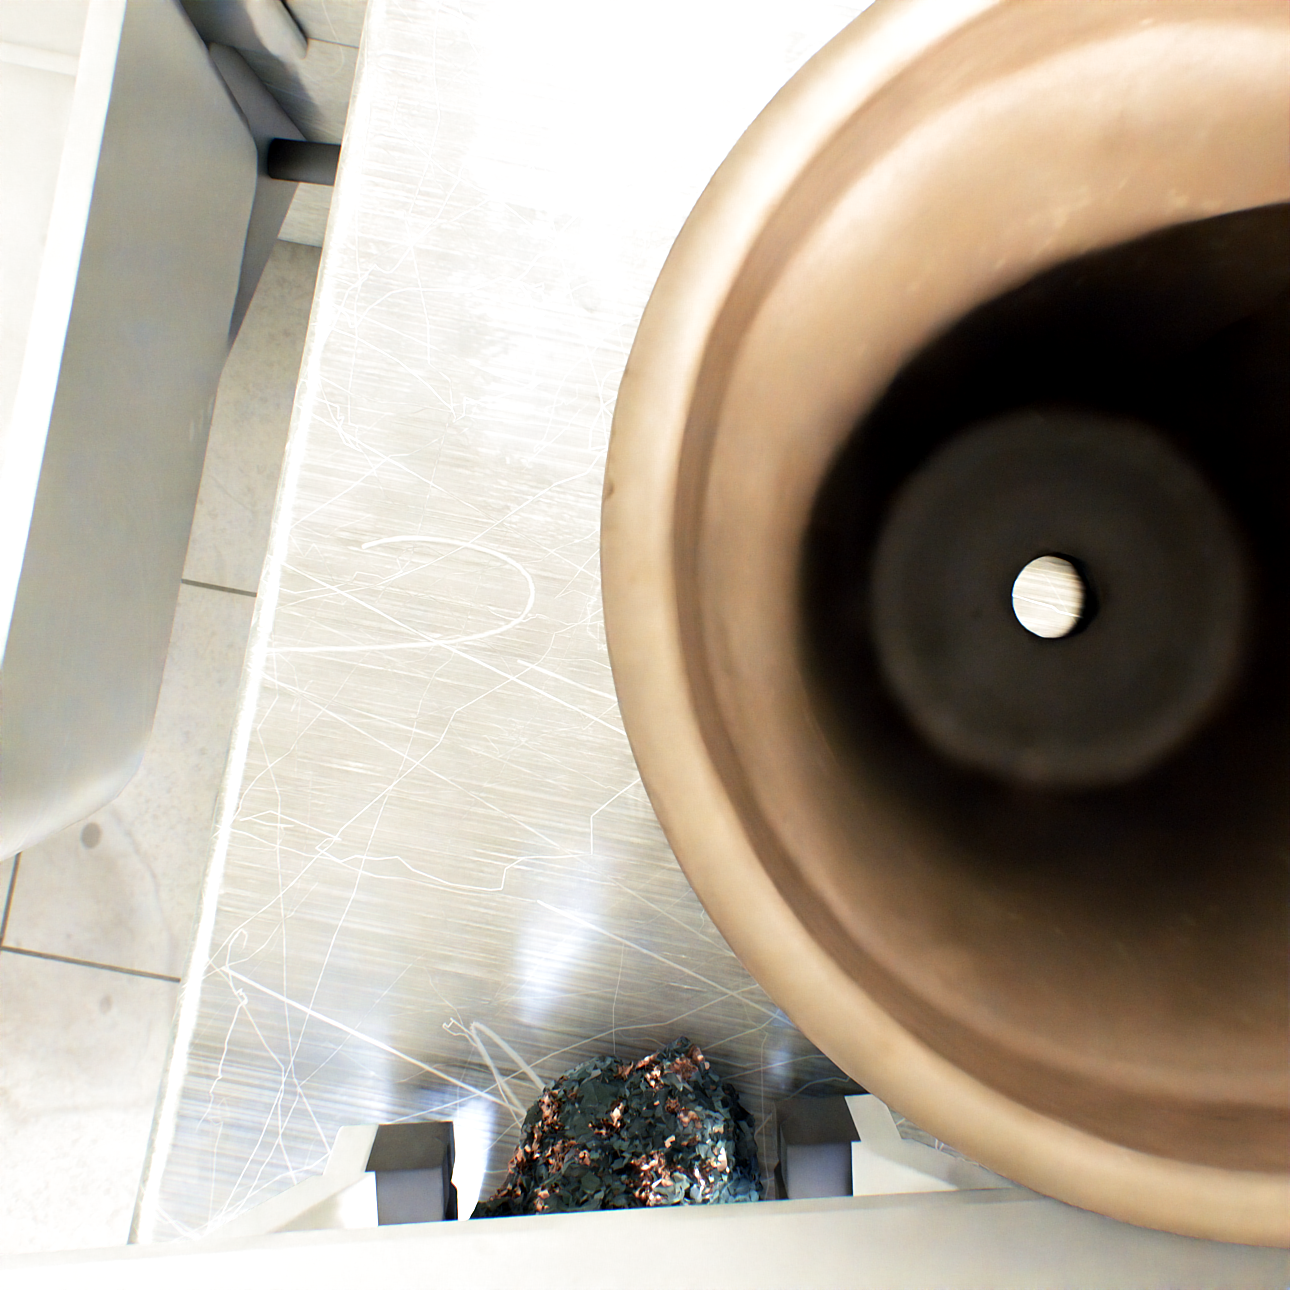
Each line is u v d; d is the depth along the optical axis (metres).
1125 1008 0.168
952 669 0.232
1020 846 0.213
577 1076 0.225
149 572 0.741
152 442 0.709
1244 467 0.226
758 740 0.163
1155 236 0.192
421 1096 0.239
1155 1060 0.161
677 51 0.241
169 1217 0.239
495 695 0.240
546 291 0.241
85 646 0.672
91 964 1.303
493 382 0.240
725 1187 0.220
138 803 1.304
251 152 0.788
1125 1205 0.139
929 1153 0.205
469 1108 0.239
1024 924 0.182
